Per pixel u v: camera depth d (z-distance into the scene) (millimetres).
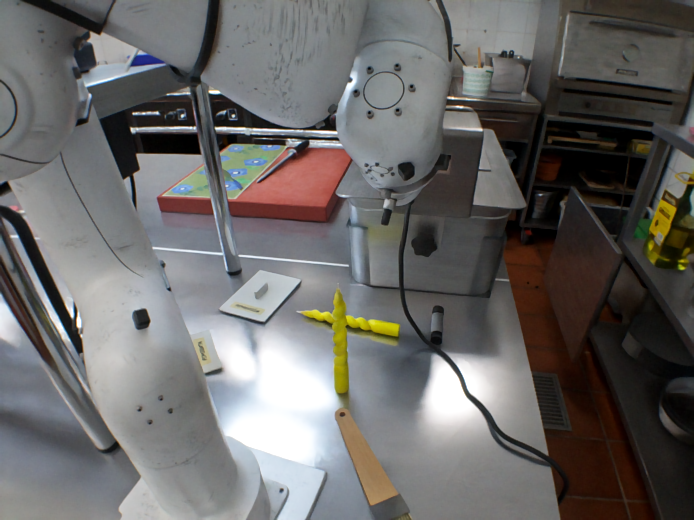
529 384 608
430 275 777
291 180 1183
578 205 1626
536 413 564
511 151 2536
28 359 637
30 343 387
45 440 512
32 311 371
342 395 591
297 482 471
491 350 669
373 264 783
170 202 1092
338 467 498
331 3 205
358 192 699
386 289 811
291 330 708
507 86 2340
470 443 526
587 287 1472
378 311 753
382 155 279
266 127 2500
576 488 1289
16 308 360
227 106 2459
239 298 772
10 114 148
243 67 200
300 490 463
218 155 714
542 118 2221
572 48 1942
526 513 446
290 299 782
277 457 498
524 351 667
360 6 224
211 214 1097
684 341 1122
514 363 645
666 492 1155
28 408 554
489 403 580
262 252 929
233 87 213
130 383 251
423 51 267
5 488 447
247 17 182
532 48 2752
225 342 682
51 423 536
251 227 1033
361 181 742
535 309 2088
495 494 467
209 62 196
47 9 142
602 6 1847
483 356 658
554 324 1989
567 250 1713
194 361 295
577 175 2543
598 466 1352
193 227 1033
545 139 2367
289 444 524
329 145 2428
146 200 1182
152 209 1128
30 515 423
